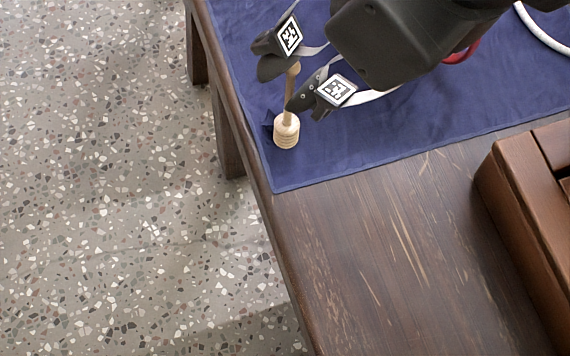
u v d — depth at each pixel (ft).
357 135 1.923
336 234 1.808
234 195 4.388
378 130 1.931
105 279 4.144
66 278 4.140
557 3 0.859
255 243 4.264
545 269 1.627
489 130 1.942
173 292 4.125
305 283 1.752
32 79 4.683
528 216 1.644
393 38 0.944
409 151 1.908
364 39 0.996
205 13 2.077
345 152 1.900
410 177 1.880
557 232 1.611
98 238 4.246
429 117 1.953
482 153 1.916
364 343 1.696
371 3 0.922
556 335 1.666
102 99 4.637
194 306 4.095
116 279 4.146
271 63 1.562
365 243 1.800
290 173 1.870
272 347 4.013
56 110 4.593
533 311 1.741
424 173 1.886
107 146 4.499
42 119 4.563
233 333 4.039
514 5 2.104
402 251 1.794
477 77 2.011
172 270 4.179
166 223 4.299
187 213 4.329
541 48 2.059
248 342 4.020
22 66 4.722
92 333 4.014
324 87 1.518
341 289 1.749
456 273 1.775
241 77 1.987
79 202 4.337
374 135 1.924
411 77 0.984
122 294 4.111
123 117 4.588
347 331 1.707
